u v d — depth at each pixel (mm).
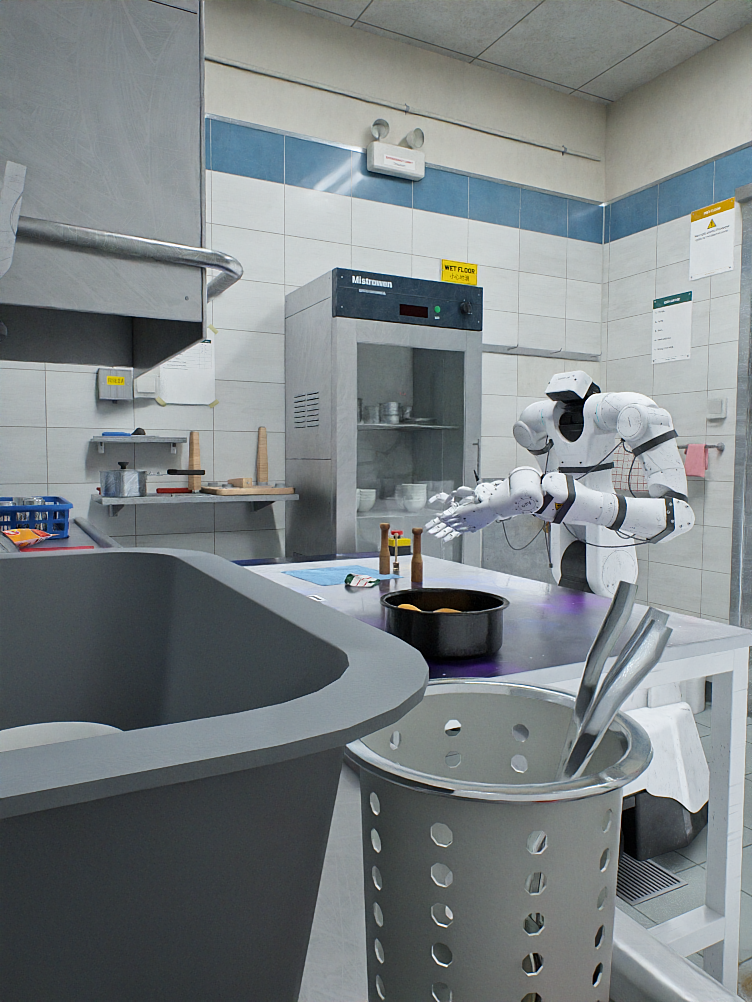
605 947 246
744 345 3004
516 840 224
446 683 320
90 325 1666
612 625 283
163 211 1093
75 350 1654
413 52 3148
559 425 2080
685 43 3118
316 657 261
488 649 1163
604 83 3453
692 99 3220
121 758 155
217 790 181
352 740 174
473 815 224
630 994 303
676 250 3307
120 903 174
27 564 467
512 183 3417
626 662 264
